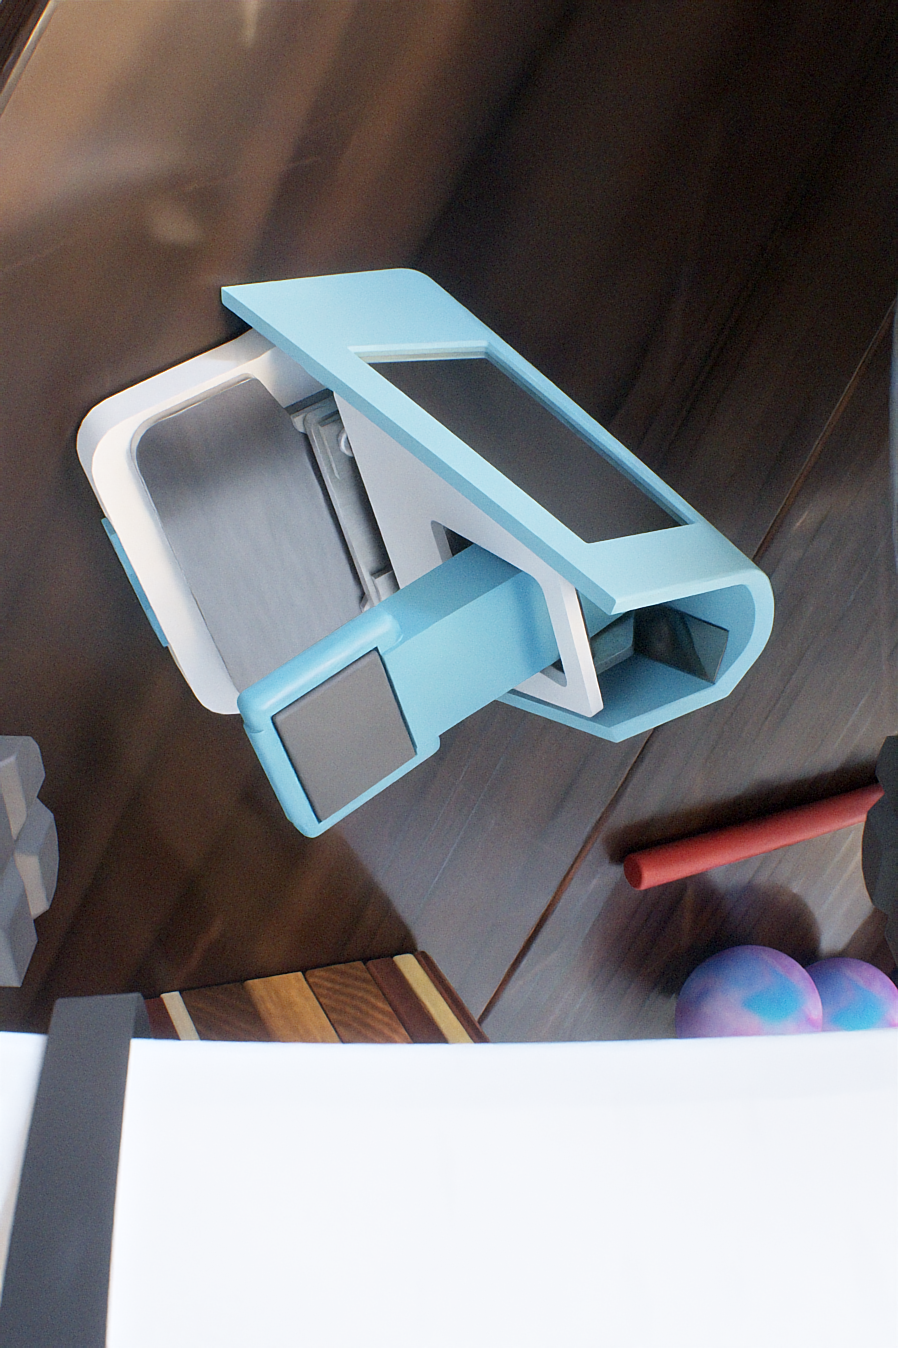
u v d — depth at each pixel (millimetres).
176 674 209
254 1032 234
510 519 146
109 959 230
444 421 162
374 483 177
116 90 160
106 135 163
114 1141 59
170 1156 61
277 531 188
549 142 194
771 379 238
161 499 177
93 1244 51
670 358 225
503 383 171
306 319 176
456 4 176
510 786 256
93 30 155
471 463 153
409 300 184
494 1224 58
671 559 143
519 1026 295
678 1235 58
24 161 159
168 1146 62
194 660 196
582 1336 53
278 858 238
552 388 170
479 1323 53
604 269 210
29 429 178
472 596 153
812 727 293
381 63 175
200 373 178
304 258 185
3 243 164
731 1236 57
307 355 169
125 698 207
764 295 227
